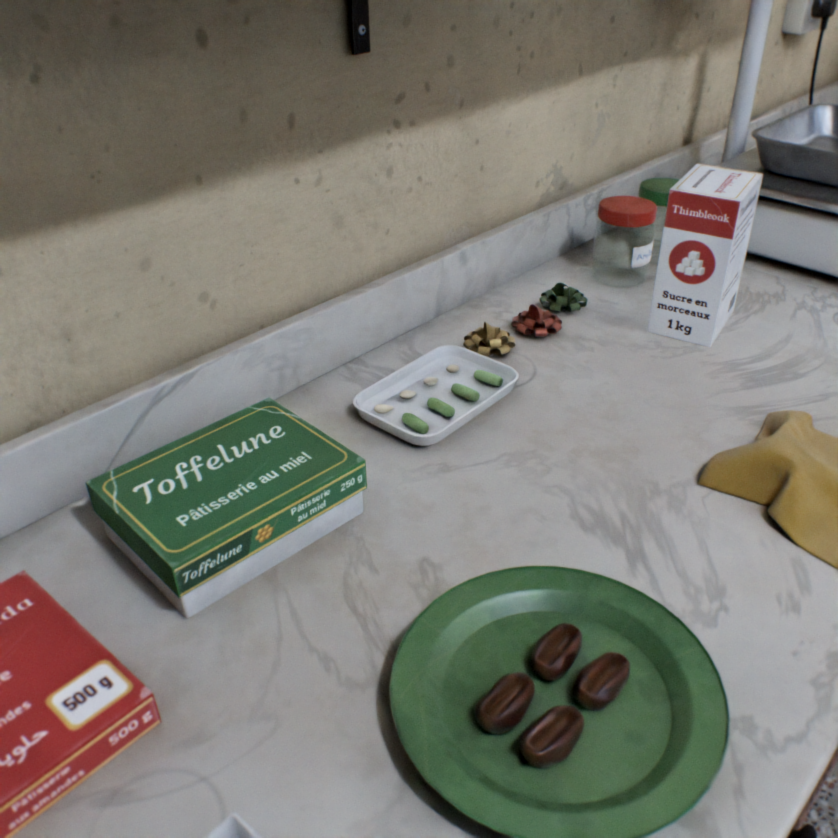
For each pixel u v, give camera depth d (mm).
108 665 489
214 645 537
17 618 520
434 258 892
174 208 651
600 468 693
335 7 692
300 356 788
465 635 532
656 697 494
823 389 795
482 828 432
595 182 1113
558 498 660
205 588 556
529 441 726
